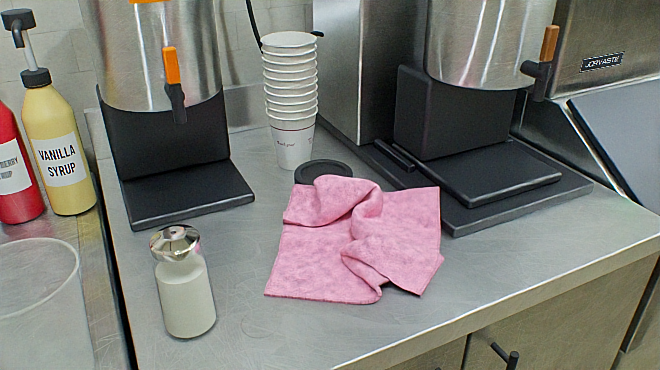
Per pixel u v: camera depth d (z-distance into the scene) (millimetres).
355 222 728
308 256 714
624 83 1048
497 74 741
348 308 634
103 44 697
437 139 865
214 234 769
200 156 903
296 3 1046
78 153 781
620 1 922
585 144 917
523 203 803
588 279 726
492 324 679
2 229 781
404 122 895
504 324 694
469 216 772
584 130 919
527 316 713
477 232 770
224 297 652
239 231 775
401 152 928
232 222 796
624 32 967
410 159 906
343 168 858
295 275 681
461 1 710
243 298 650
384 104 956
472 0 700
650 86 1007
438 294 655
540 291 679
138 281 678
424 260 684
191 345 584
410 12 886
